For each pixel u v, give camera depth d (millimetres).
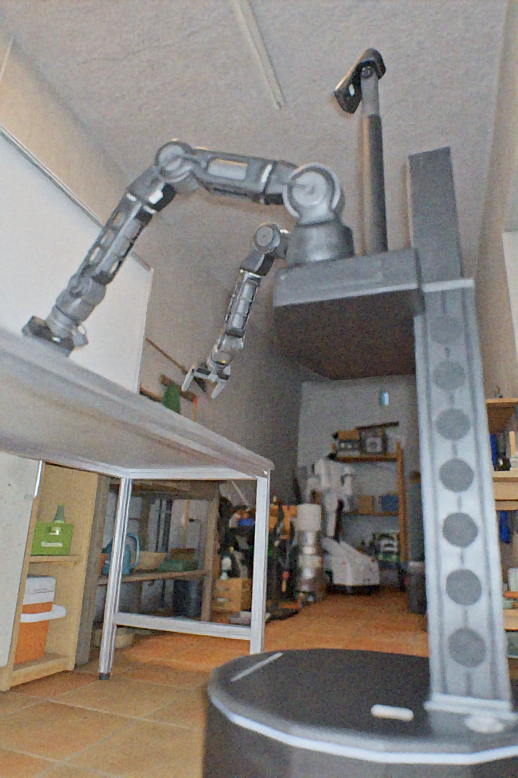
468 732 638
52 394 781
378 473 6811
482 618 750
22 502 1603
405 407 6966
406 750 597
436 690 744
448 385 873
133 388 2028
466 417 846
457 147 3018
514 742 625
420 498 6171
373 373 1249
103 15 2322
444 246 967
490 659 731
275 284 932
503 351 3095
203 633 1608
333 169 3253
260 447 5689
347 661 1021
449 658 750
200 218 3827
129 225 1076
